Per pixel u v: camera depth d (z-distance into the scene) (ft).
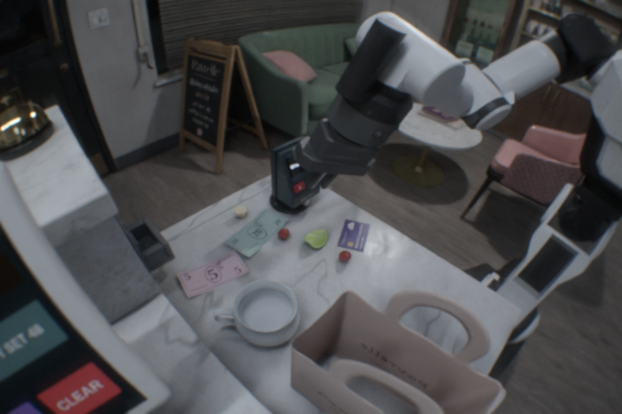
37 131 0.870
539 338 3.894
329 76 7.540
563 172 3.940
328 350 1.492
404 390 0.573
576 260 1.860
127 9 4.415
